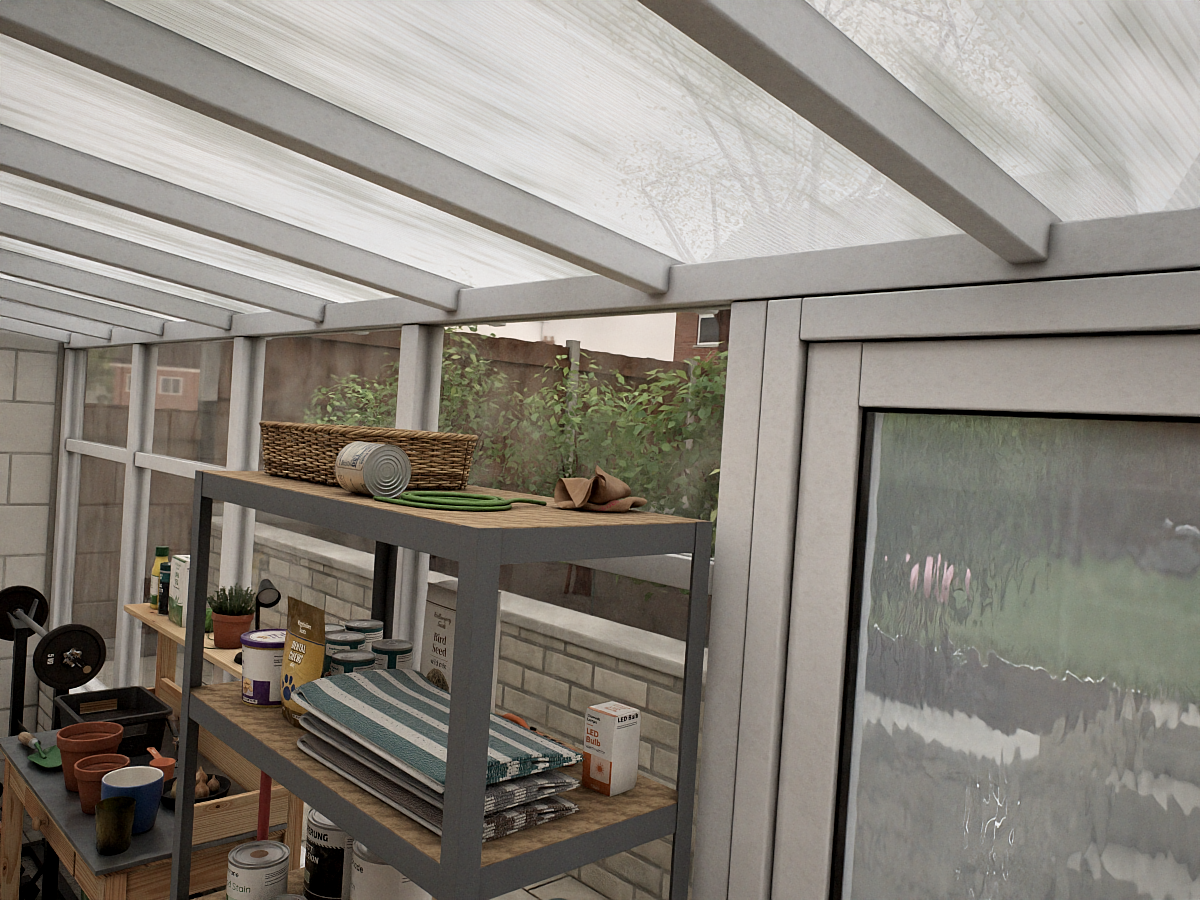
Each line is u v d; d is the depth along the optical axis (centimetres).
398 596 209.2
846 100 79.4
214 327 283.6
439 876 112.6
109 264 207.1
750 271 140.1
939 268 118.3
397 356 807.4
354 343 779.3
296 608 162.8
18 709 370.4
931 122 89.1
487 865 113.6
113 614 664.0
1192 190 99.1
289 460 166.0
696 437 407.2
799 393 134.2
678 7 68.1
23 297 297.6
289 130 108.0
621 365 989.5
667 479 450.4
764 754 134.9
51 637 314.5
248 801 217.8
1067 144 96.8
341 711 138.9
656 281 150.4
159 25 98.1
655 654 357.0
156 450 677.9
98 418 650.7
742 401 140.9
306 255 172.9
